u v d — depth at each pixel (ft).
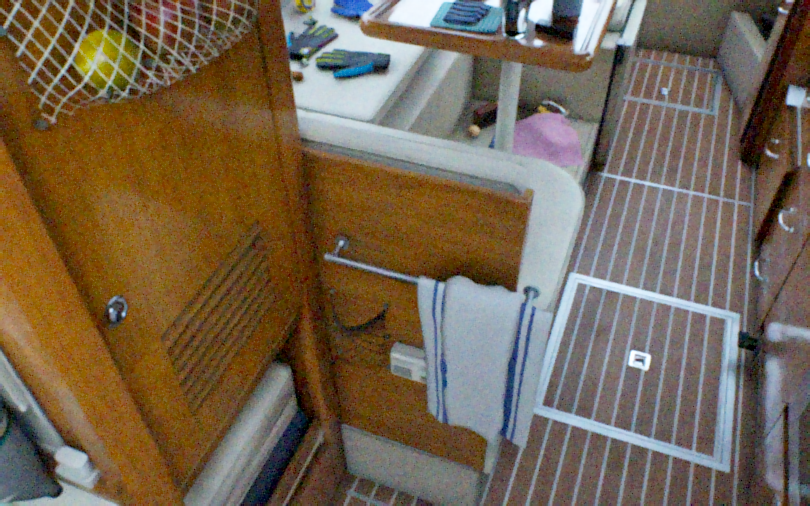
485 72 9.104
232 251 3.477
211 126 3.000
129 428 2.799
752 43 10.206
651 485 6.231
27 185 2.153
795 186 7.341
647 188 9.218
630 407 6.818
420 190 3.777
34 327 2.183
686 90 10.927
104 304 2.630
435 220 3.885
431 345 4.236
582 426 6.667
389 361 4.977
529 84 8.985
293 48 7.273
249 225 3.526
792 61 8.506
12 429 2.916
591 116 8.964
